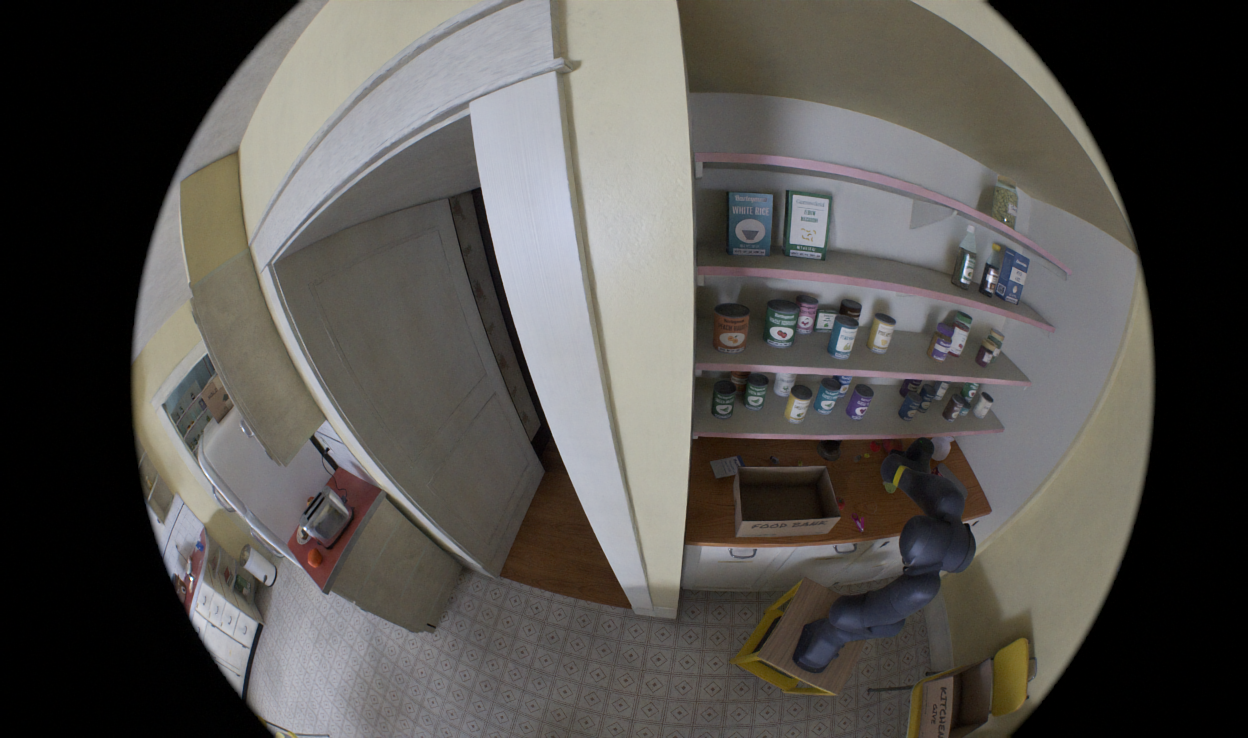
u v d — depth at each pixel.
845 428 0.909
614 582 1.569
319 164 0.223
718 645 1.202
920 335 0.880
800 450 1.233
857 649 0.634
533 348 0.393
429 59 0.156
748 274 0.651
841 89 0.405
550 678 1.069
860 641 0.656
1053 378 0.420
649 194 0.274
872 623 0.456
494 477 1.657
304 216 0.280
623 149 0.248
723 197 0.805
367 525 0.963
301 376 0.684
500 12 0.129
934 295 0.551
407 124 0.210
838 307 0.936
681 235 0.296
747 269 0.644
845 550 0.966
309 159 0.212
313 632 0.793
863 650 0.954
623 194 0.278
